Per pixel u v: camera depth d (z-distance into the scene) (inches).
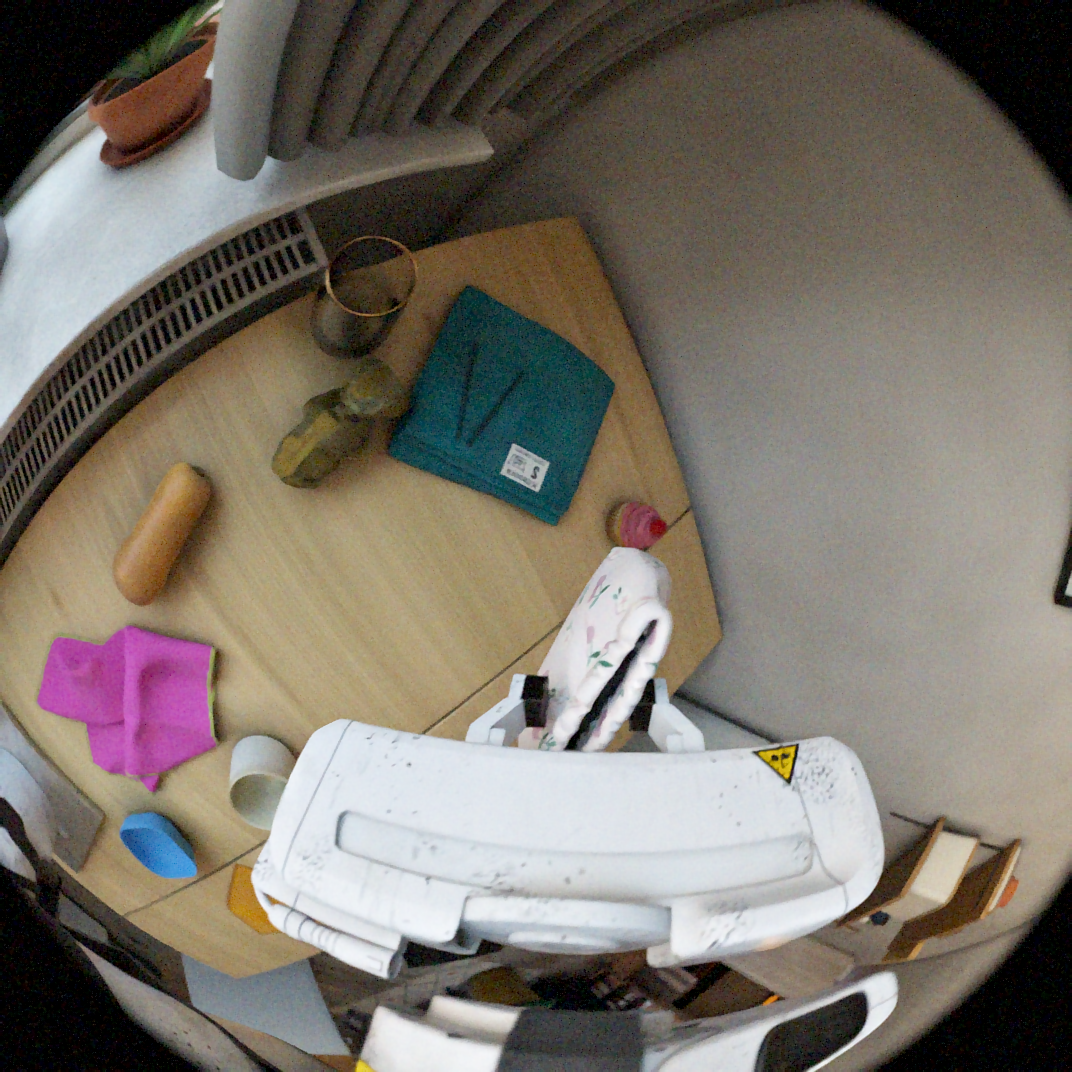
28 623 6.21
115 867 6.92
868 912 16.82
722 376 18.49
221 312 10.88
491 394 15.78
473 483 16.44
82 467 8.00
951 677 13.66
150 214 4.59
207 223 5.92
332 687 14.88
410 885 3.16
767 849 3.26
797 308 13.14
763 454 19.20
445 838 3.86
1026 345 4.82
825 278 11.23
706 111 9.09
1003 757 9.72
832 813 3.31
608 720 5.95
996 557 9.66
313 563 14.01
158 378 10.97
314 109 4.91
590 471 20.11
